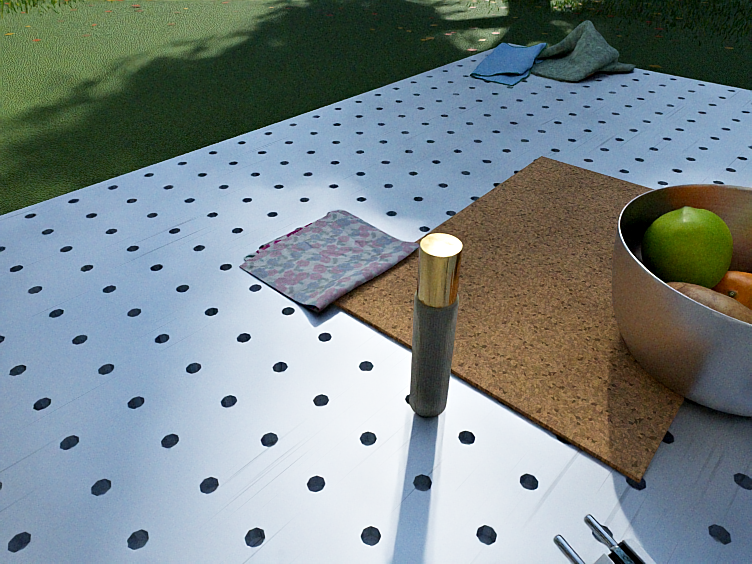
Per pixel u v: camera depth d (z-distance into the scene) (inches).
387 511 13.57
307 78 148.61
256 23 201.28
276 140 32.23
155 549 12.85
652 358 15.61
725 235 16.42
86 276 21.47
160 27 196.06
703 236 16.23
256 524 13.32
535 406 15.99
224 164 29.61
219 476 14.37
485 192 26.95
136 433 15.48
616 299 16.56
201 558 12.68
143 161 106.50
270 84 144.53
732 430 15.51
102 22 202.02
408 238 23.61
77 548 12.89
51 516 13.53
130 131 118.68
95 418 15.92
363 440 15.67
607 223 24.22
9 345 18.38
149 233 24.00
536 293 20.25
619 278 15.94
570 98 37.85
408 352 18.02
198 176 28.46
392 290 20.42
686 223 16.55
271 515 13.50
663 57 162.59
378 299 20.00
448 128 33.63
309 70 154.50
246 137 32.60
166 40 181.36
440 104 37.06
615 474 14.38
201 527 13.27
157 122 122.90
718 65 155.50
